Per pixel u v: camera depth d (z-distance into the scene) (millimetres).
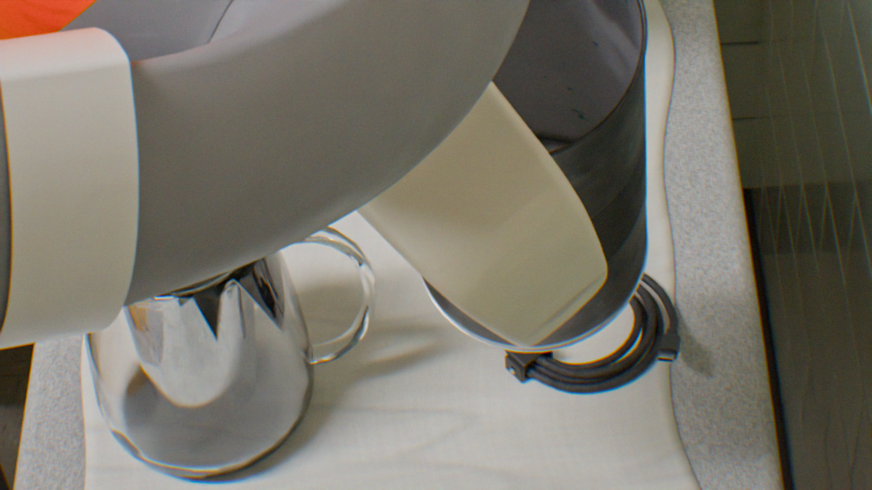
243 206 455
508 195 637
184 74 434
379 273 1133
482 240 636
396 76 467
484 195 639
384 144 477
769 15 1956
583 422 1047
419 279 1128
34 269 429
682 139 1185
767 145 2023
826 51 1606
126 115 424
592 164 760
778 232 1964
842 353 1584
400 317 1110
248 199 454
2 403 2207
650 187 1160
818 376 1724
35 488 1049
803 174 1772
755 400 1047
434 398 1068
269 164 452
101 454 1060
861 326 1488
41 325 446
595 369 1059
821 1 1620
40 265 429
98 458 1058
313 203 473
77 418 1080
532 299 655
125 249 436
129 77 424
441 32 474
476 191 640
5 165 417
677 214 1144
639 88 761
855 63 1468
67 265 432
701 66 1226
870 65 1405
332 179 470
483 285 638
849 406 1556
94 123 422
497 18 493
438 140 508
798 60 1770
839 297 1591
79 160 422
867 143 1432
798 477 1873
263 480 1040
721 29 2050
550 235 640
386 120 471
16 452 2158
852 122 1494
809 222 1751
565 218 640
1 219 420
